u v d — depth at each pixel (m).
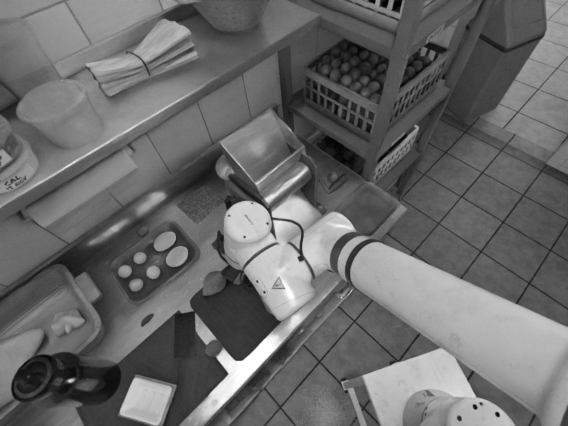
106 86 0.625
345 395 1.548
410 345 1.652
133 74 0.647
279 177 0.895
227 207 0.883
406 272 0.453
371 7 0.814
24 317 0.930
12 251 0.862
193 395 0.818
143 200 1.062
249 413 1.531
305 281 0.621
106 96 0.650
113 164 0.834
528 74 2.770
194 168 1.147
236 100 1.125
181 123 1.012
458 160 2.298
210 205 1.124
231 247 0.644
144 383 0.801
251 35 0.743
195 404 0.807
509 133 2.410
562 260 1.849
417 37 0.803
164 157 1.046
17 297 0.898
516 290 1.772
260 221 0.618
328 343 1.681
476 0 0.904
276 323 0.903
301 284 0.608
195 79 0.663
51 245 0.939
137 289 0.961
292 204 1.033
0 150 0.474
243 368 0.847
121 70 0.627
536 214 2.022
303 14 0.782
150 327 0.920
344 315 1.754
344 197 1.126
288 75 1.188
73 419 0.806
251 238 0.598
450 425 0.658
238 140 0.819
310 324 1.529
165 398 0.796
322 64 1.232
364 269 0.512
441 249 1.932
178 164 1.110
